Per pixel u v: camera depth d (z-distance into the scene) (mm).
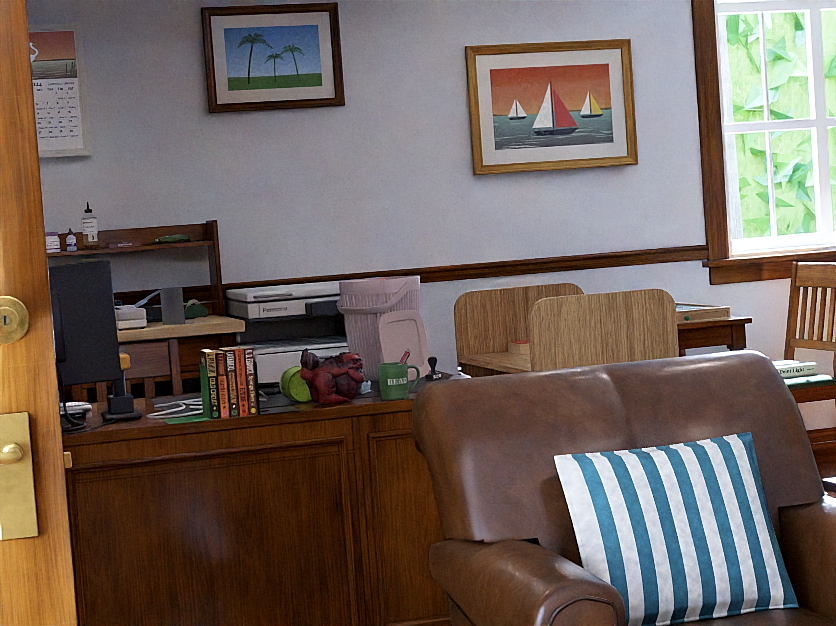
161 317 6870
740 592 3355
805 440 3661
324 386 4680
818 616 3358
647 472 3396
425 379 5182
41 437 2233
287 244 7122
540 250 7428
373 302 5176
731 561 3356
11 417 2215
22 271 2218
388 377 4697
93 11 6869
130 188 6936
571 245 7466
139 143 6939
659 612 3312
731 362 3757
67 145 6838
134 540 4498
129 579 4499
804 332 7495
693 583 3325
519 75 7345
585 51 7423
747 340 7715
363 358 5229
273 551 4601
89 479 4460
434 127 7276
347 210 7186
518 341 5459
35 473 2232
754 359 3777
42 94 6803
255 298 6527
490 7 7323
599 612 2986
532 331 4786
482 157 7306
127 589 4498
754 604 3380
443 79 7278
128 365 4698
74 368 4595
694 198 7617
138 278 6959
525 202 7400
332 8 7100
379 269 7234
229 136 7038
